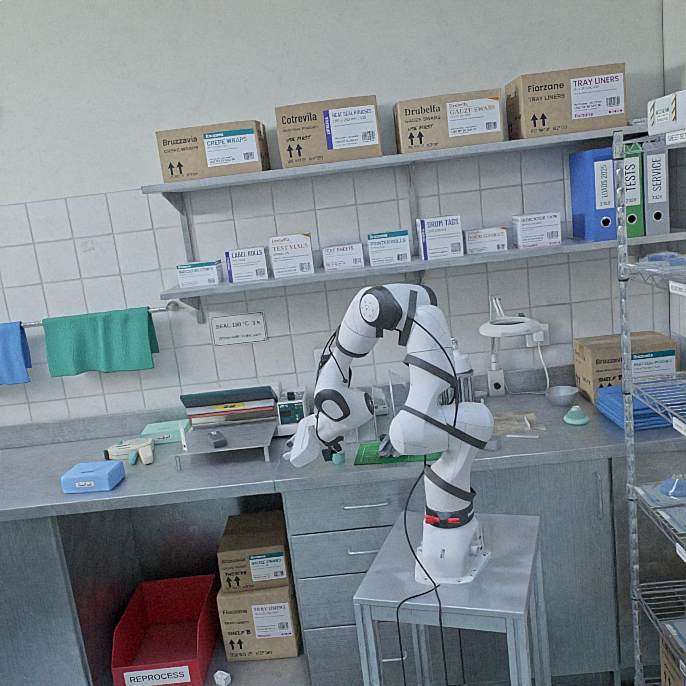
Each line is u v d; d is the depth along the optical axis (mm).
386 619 1622
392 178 2578
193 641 2682
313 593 2245
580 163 2404
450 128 2300
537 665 1982
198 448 2330
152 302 2688
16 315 2707
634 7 2447
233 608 2491
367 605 1629
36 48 2508
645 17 2453
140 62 2512
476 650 2277
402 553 1809
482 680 2299
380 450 2261
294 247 2429
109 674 2488
